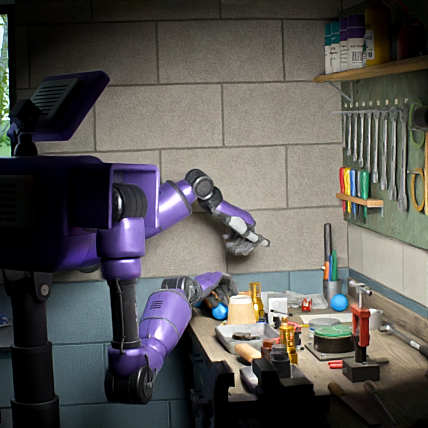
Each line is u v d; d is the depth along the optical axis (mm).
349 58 3394
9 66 3914
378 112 3389
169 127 3882
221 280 3429
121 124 3855
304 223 3988
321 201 3991
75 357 3904
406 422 2255
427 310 3099
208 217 3932
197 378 3720
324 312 3629
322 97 3957
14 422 2945
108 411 3940
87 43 3811
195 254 3937
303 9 3917
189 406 3984
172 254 3924
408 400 2436
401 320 3303
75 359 3904
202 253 3941
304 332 3295
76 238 2755
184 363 3967
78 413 3924
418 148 2968
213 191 3566
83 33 3805
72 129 2836
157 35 3846
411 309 3256
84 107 2859
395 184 3261
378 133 3424
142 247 2725
